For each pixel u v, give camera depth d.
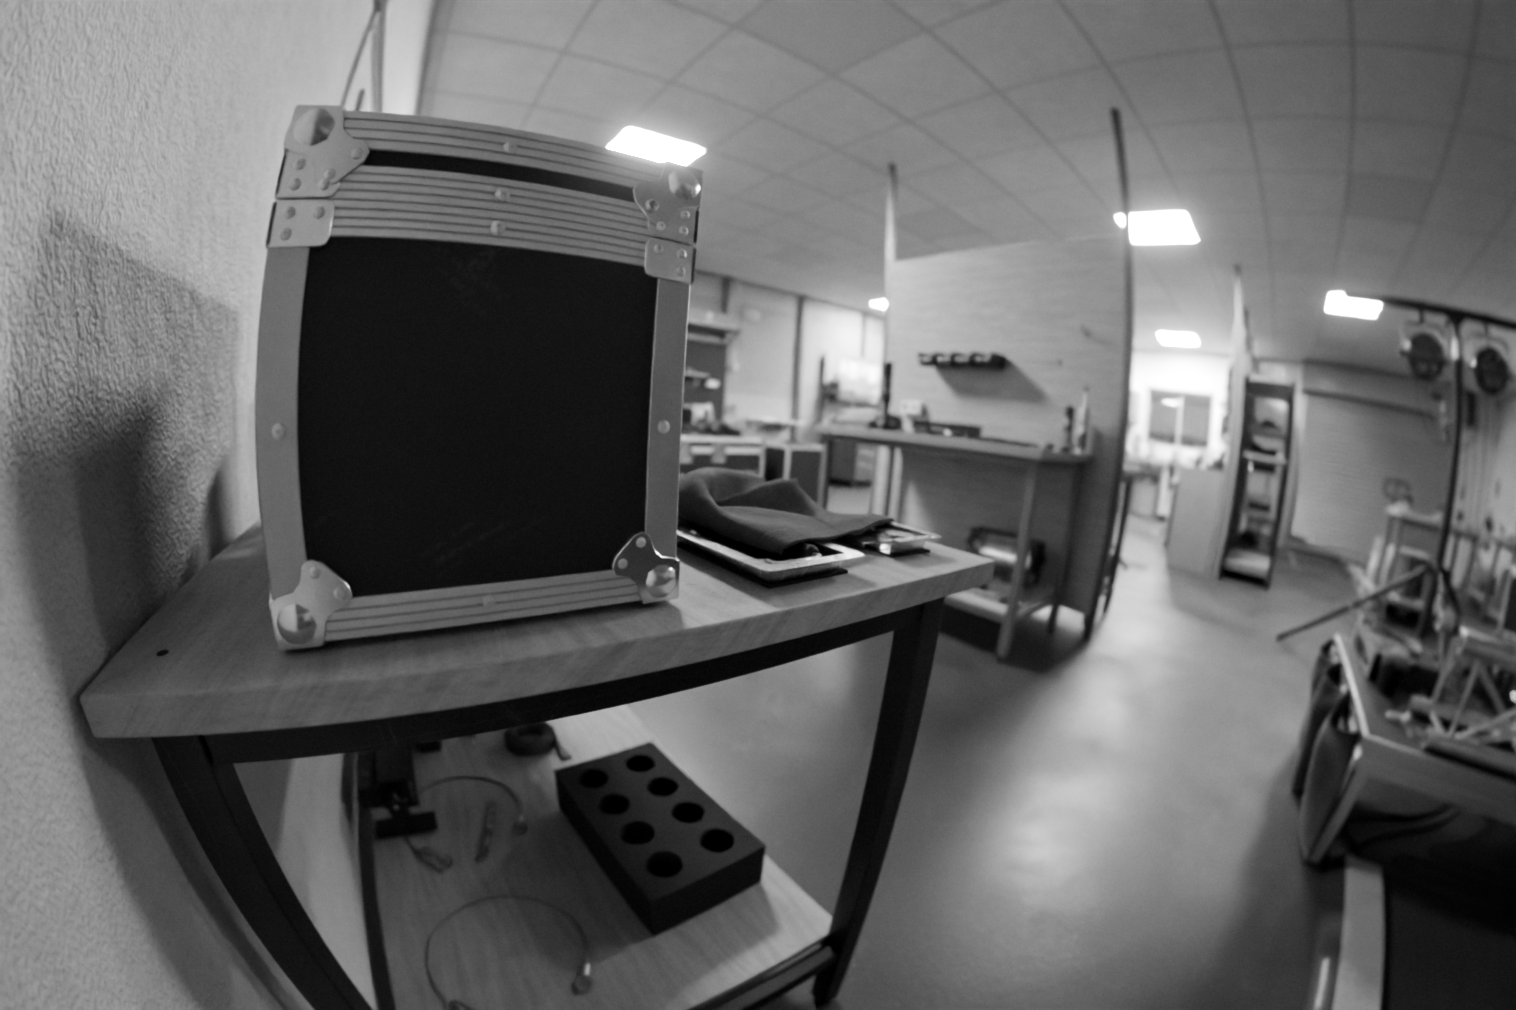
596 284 0.270
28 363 0.078
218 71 0.170
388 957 0.462
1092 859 0.920
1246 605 2.724
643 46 1.865
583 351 0.274
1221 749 1.242
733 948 0.602
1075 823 1.056
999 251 2.483
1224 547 3.441
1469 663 0.592
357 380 0.207
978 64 1.751
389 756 0.753
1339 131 0.976
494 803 0.845
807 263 5.630
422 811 0.776
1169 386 6.644
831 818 1.151
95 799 0.100
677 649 0.301
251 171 0.309
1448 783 0.353
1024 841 1.022
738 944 0.610
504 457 0.260
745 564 0.410
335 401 0.202
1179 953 0.588
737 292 6.643
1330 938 0.406
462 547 0.255
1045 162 2.515
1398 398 3.318
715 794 1.226
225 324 0.335
